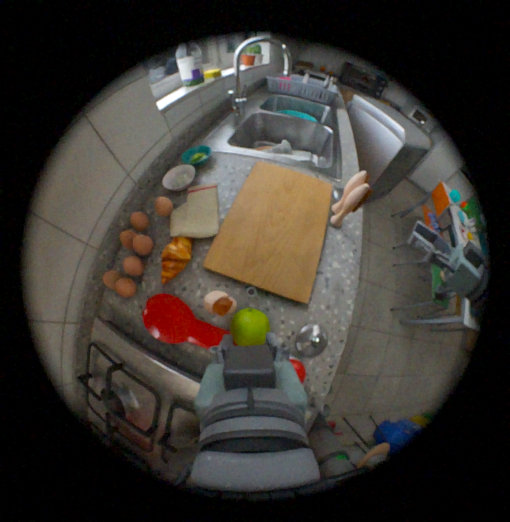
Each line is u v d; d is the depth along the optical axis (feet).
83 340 0.772
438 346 3.300
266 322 0.820
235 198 1.226
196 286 1.040
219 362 0.465
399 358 3.365
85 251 0.772
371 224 4.572
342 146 1.506
